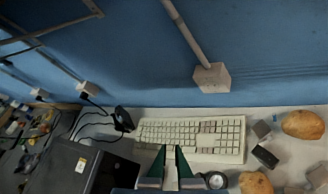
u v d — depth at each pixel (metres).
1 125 1.623
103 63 0.573
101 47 0.498
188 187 0.121
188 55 0.460
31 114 1.424
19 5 0.400
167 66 0.518
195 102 0.679
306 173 0.423
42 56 0.576
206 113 0.654
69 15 0.403
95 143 0.803
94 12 0.376
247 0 0.301
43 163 0.607
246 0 0.302
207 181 0.474
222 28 0.367
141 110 0.796
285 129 0.465
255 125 0.527
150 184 0.118
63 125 1.059
